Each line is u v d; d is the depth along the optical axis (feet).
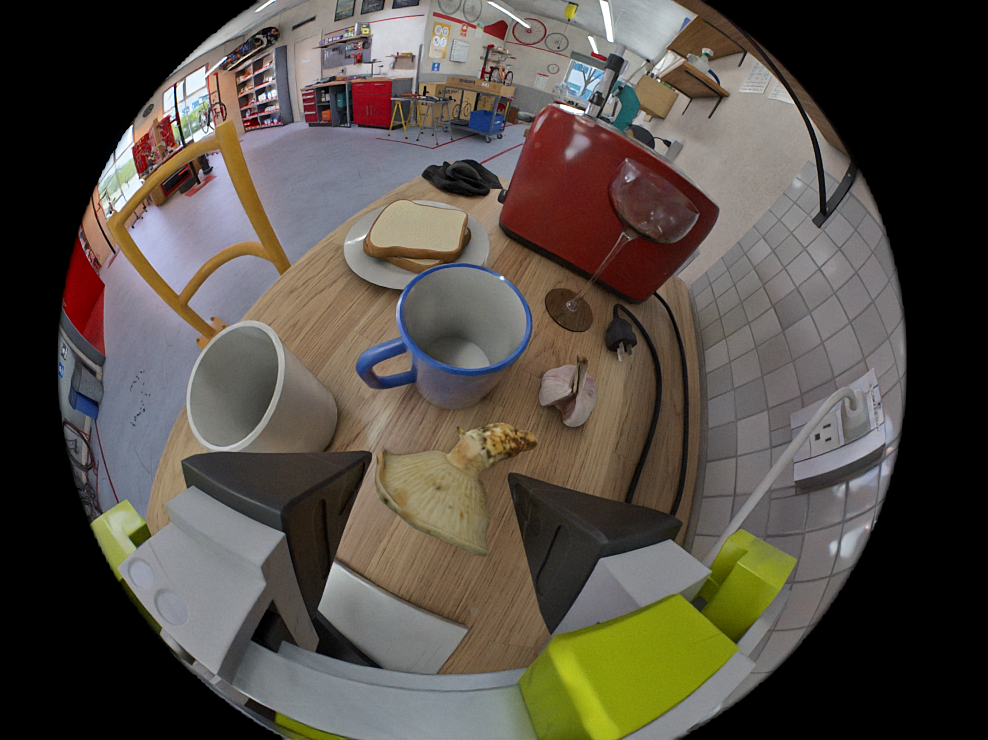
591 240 0.868
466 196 1.180
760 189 0.669
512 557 0.539
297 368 0.397
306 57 4.817
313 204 5.211
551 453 0.687
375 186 5.953
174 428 0.414
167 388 2.423
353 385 0.654
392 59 5.868
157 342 2.602
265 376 0.498
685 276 1.459
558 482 0.653
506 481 0.629
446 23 4.443
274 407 0.309
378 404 0.648
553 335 0.871
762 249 0.701
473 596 0.473
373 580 0.444
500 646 0.405
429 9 3.115
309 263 0.800
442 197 1.135
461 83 6.772
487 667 0.361
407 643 0.355
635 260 0.840
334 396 0.628
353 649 0.298
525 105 12.686
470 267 0.508
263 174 5.797
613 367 0.871
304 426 0.416
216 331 3.135
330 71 6.229
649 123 4.012
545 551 0.167
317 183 5.722
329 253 0.838
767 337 0.633
